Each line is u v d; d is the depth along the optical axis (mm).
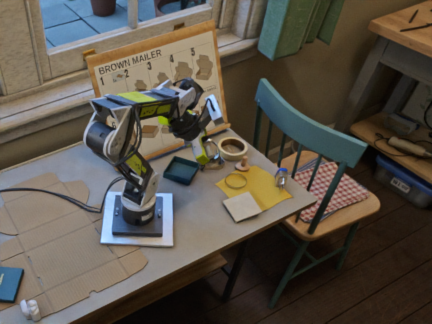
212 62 1271
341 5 1367
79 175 1264
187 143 1048
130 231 1073
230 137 1310
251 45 1537
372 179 2255
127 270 1022
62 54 1332
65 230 1117
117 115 738
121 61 1152
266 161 1267
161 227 1077
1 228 1132
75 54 1354
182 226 1111
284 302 1789
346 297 1791
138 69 1180
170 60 1211
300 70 1855
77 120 1437
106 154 775
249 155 1289
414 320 1708
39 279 1020
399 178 2116
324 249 1963
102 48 1388
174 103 878
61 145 1481
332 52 1877
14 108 1314
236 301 1803
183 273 1656
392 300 1772
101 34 1370
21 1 1143
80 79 1412
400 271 1865
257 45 1554
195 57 1242
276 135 2142
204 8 1485
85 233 1107
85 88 1373
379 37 1801
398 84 2200
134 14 1360
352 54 1965
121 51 1143
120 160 807
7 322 947
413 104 2300
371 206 1529
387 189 2201
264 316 1750
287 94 1935
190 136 1025
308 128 1155
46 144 1445
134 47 1155
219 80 1302
